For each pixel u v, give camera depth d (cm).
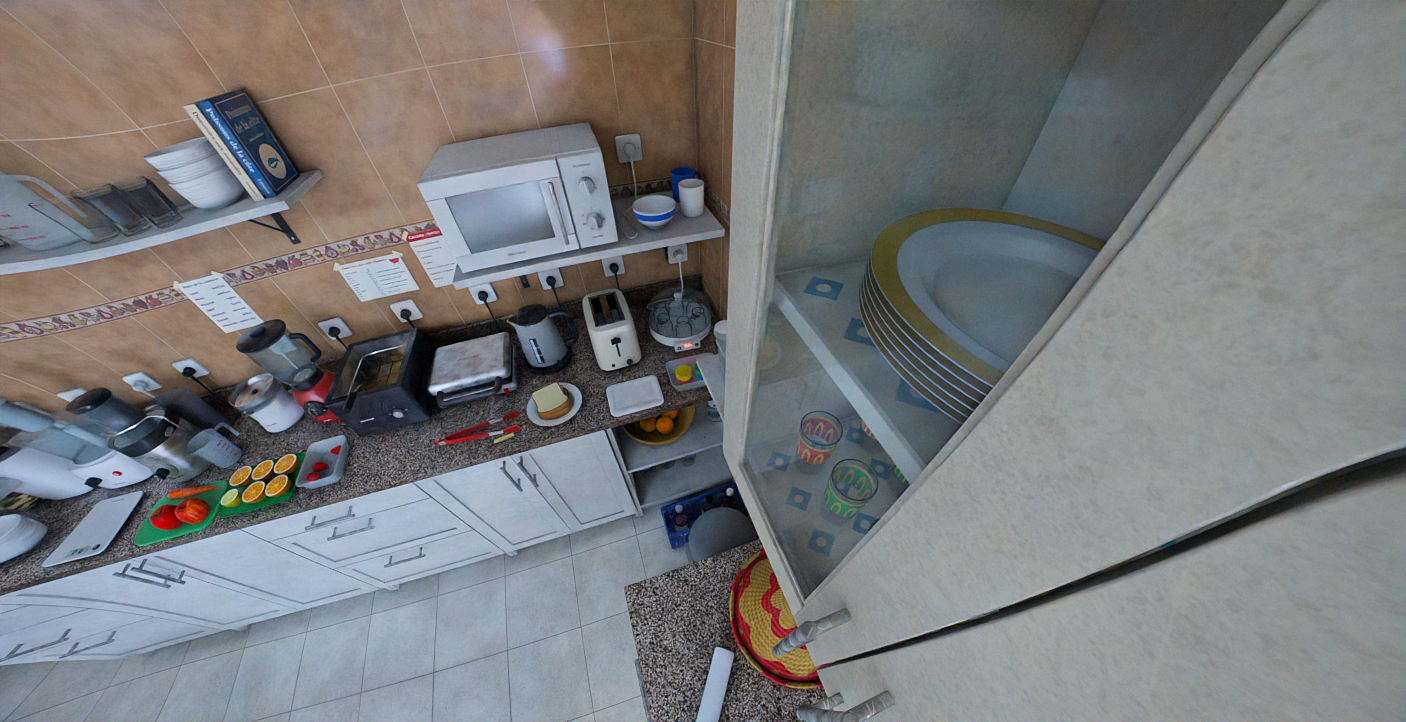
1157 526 8.1
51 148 70.1
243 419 124.8
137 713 127.9
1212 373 6.6
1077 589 10.9
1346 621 5.4
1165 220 6.8
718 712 72.9
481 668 148.6
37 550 90.7
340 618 158.3
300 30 73.7
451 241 91.8
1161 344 7.4
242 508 101.4
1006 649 13.6
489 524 150.5
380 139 95.7
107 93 67.7
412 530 136.1
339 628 155.5
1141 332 7.7
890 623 22.0
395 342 127.3
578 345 148.2
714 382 105.3
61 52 62.8
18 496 97.2
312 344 109.3
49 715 127.5
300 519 110.2
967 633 15.6
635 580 173.3
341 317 126.0
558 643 155.8
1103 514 9.4
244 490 105.5
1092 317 8.6
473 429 120.3
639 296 162.4
